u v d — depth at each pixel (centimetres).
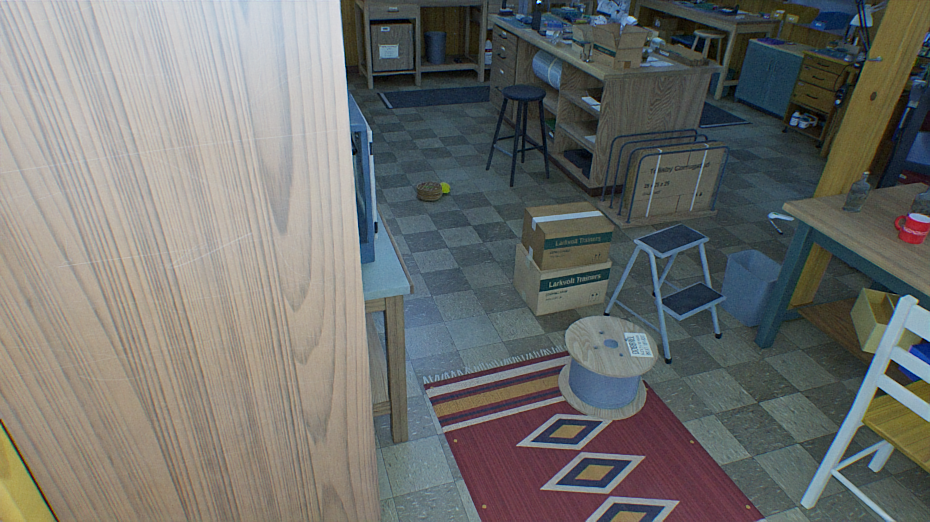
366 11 590.0
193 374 50.9
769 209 410.6
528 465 220.7
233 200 43.9
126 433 51.9
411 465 219.9
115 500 55.5
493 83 547.3
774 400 253.5
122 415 50.8
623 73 364.1
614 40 361.5
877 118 245.3
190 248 44.8
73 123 38.0
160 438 53.3
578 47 406.1
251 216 45.0
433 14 677.6
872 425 182.9
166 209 42.7
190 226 43.9
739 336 290.1
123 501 55.9
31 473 55.3
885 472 222.9
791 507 208.9
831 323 267.6
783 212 407.2
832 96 493.4
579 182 432.9
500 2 624.3
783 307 269.8
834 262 352.3
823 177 269.0
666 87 385.1
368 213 185.8
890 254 215.5
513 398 249.7
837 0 540.8
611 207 396.9
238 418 55.0
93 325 45.6
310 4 38.6
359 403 58.8
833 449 193.6
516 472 217.9
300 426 57.9
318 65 40.8
